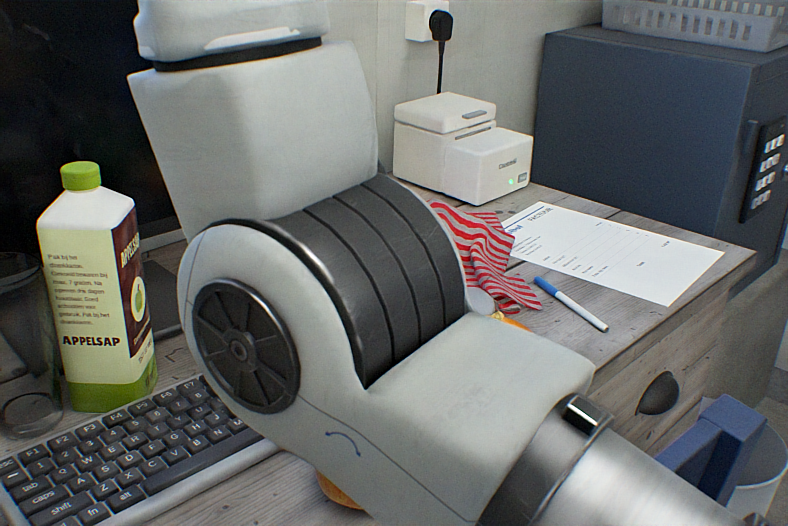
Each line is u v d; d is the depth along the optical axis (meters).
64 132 0.793
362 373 0.275
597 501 0.253
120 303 0.719
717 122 1.429
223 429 0.724
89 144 0.814
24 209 0.793
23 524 0.622
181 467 0.678
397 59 1.376
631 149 1.562
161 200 0.893
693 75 1.432
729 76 1.389
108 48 0.793
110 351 0.740
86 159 0.818
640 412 1.053
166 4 0.261
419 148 1.309
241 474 0.702
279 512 0.662
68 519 0.622
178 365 0.853
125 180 0.855
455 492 0.260
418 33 1.347
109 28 0.786
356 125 0.299
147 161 0.864
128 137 0.840
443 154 1.281
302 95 0.277
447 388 0.271
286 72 0.272
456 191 1.283
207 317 0.300
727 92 1.400
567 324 0.948
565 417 0.264
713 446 0.549
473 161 1.239
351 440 0.283
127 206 0.722
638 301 1.003
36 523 0.616
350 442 0.284
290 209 0.282
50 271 0.704
